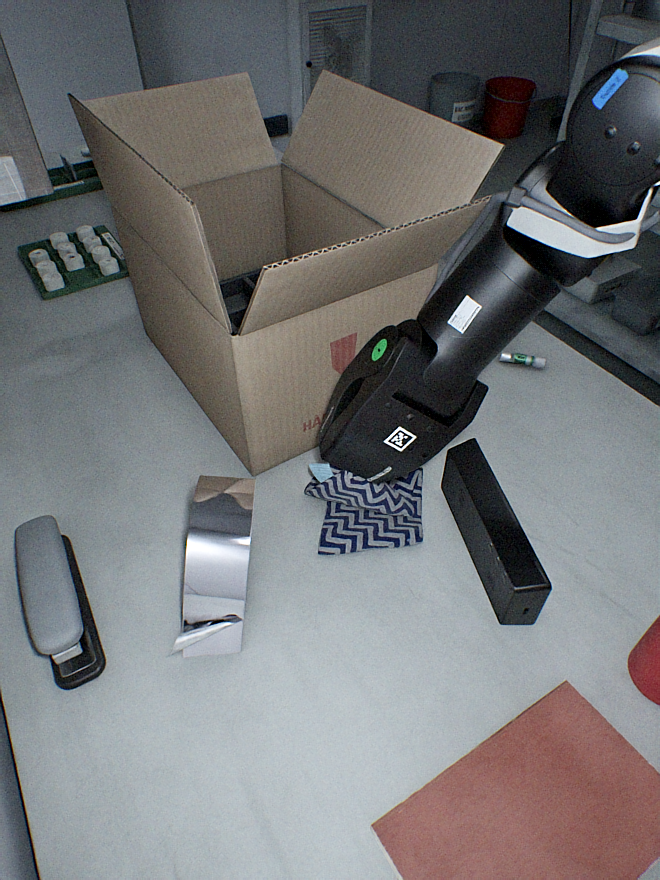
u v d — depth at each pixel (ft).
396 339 1.399
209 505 1.425
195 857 1.228
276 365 1.705
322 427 1.617
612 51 9.715
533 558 1.498
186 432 2.110
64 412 2.186
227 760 1.357
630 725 1.407
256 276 2.605
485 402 2.216
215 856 1.229
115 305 2.689
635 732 1.396
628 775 1.279
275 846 1.241
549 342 2.478
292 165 2.333
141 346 2.470
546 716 1.387
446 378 1.394
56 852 1.235
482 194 9.715
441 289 1.373
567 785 1.271
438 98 10.582
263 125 2.350
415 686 1.474
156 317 2.209
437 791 1.280
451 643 1.552
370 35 9.406
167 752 1.369
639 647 1.449
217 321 1.610
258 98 9.547
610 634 1.568
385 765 1.348
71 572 1.677
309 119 2.285
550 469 1.979
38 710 1.437
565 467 1.985
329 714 1.427
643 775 1.277
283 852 1.233
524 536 1.544
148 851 1.235
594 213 1.136
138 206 1.740
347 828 1.263
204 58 8.779
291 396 1.820
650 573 1.698
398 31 10.088
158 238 1.717
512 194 1.176
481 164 1.737
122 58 7.686
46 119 7.288
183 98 2.206
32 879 1.264
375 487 1.703
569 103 5.553
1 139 1.664
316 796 1.305
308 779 1.329
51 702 1.450
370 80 10.366
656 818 1.214
